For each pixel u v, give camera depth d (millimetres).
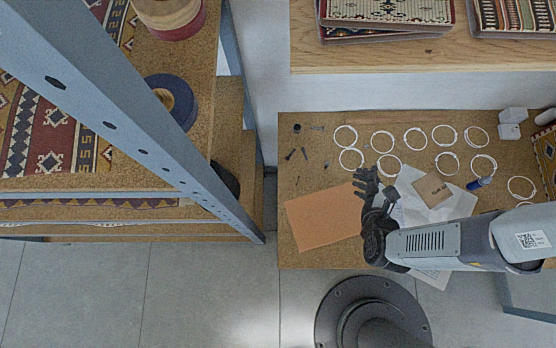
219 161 692
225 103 736
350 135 920
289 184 878
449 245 412
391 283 1324
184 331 1328
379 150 903
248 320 1336
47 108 423
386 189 581
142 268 1412
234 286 1379
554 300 1071
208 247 1433
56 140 408
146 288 1385
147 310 1357
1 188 391
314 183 877
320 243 821
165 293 1377
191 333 1325
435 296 1348
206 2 475
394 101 893
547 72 759
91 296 1380
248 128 1059
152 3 413
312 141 916
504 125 897
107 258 1429
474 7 413
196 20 439
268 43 657
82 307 1367
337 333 1255
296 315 1337
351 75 769
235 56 692
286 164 896
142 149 246
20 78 152
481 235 369
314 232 830
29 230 975
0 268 1426
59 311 1364
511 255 330
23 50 132
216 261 1413
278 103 903
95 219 659
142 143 234
